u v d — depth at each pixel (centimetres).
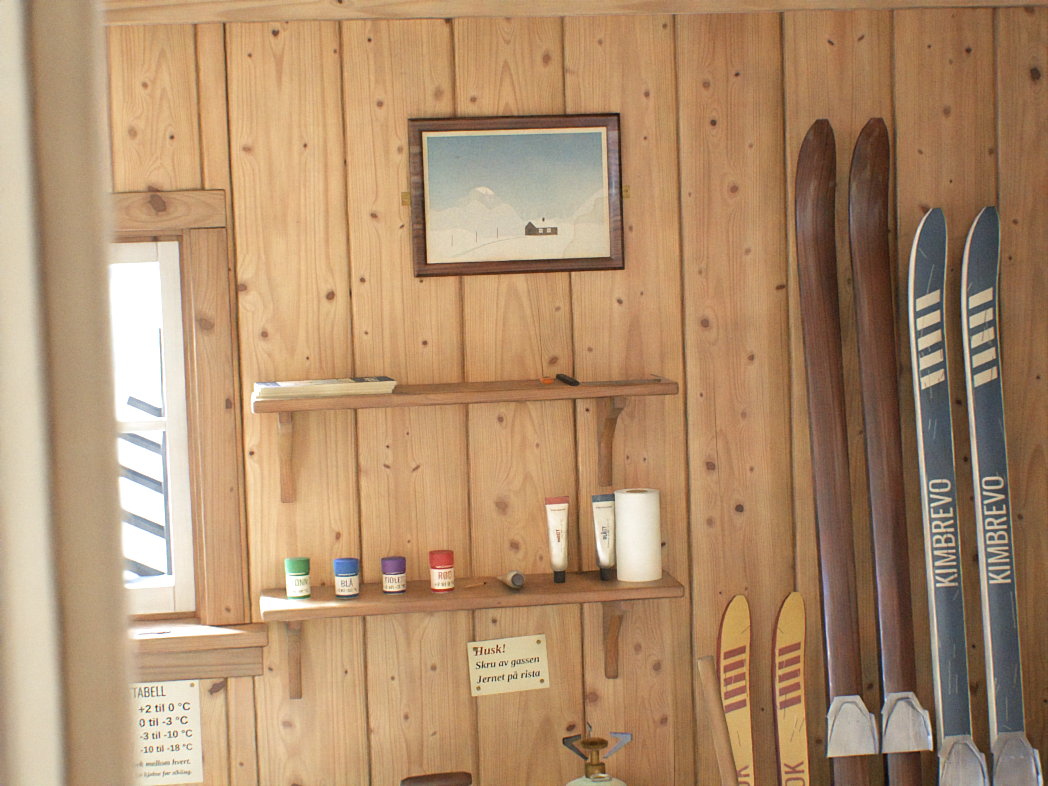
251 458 336.5
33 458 31.8
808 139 336.7
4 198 29.4
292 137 333.6
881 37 346.1
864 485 351.2
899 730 336.7
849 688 336.2
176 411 342.3
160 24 329.3
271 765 340.7
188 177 331.9
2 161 29.3
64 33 33.1
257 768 340.7
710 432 346.8
